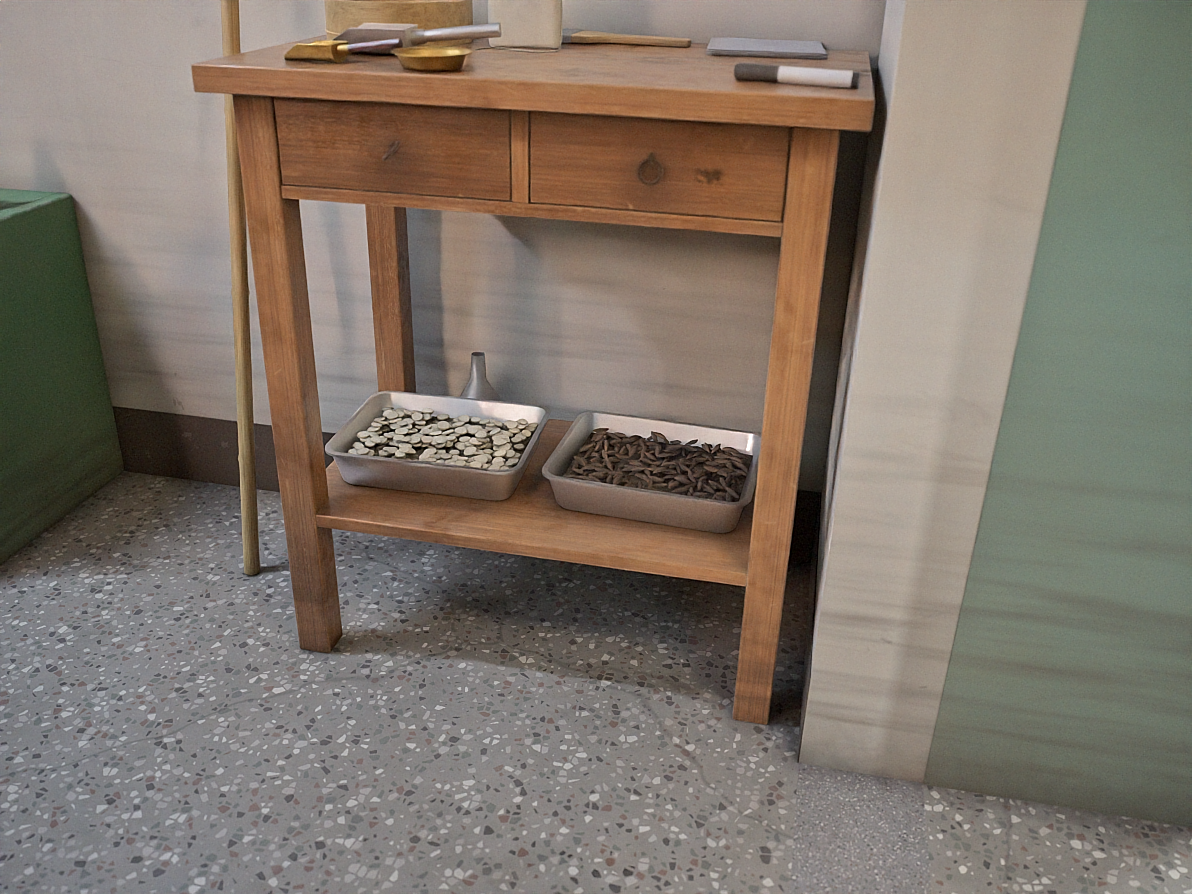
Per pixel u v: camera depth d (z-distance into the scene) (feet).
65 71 5.734
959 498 3.912
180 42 5.522
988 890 4.007
